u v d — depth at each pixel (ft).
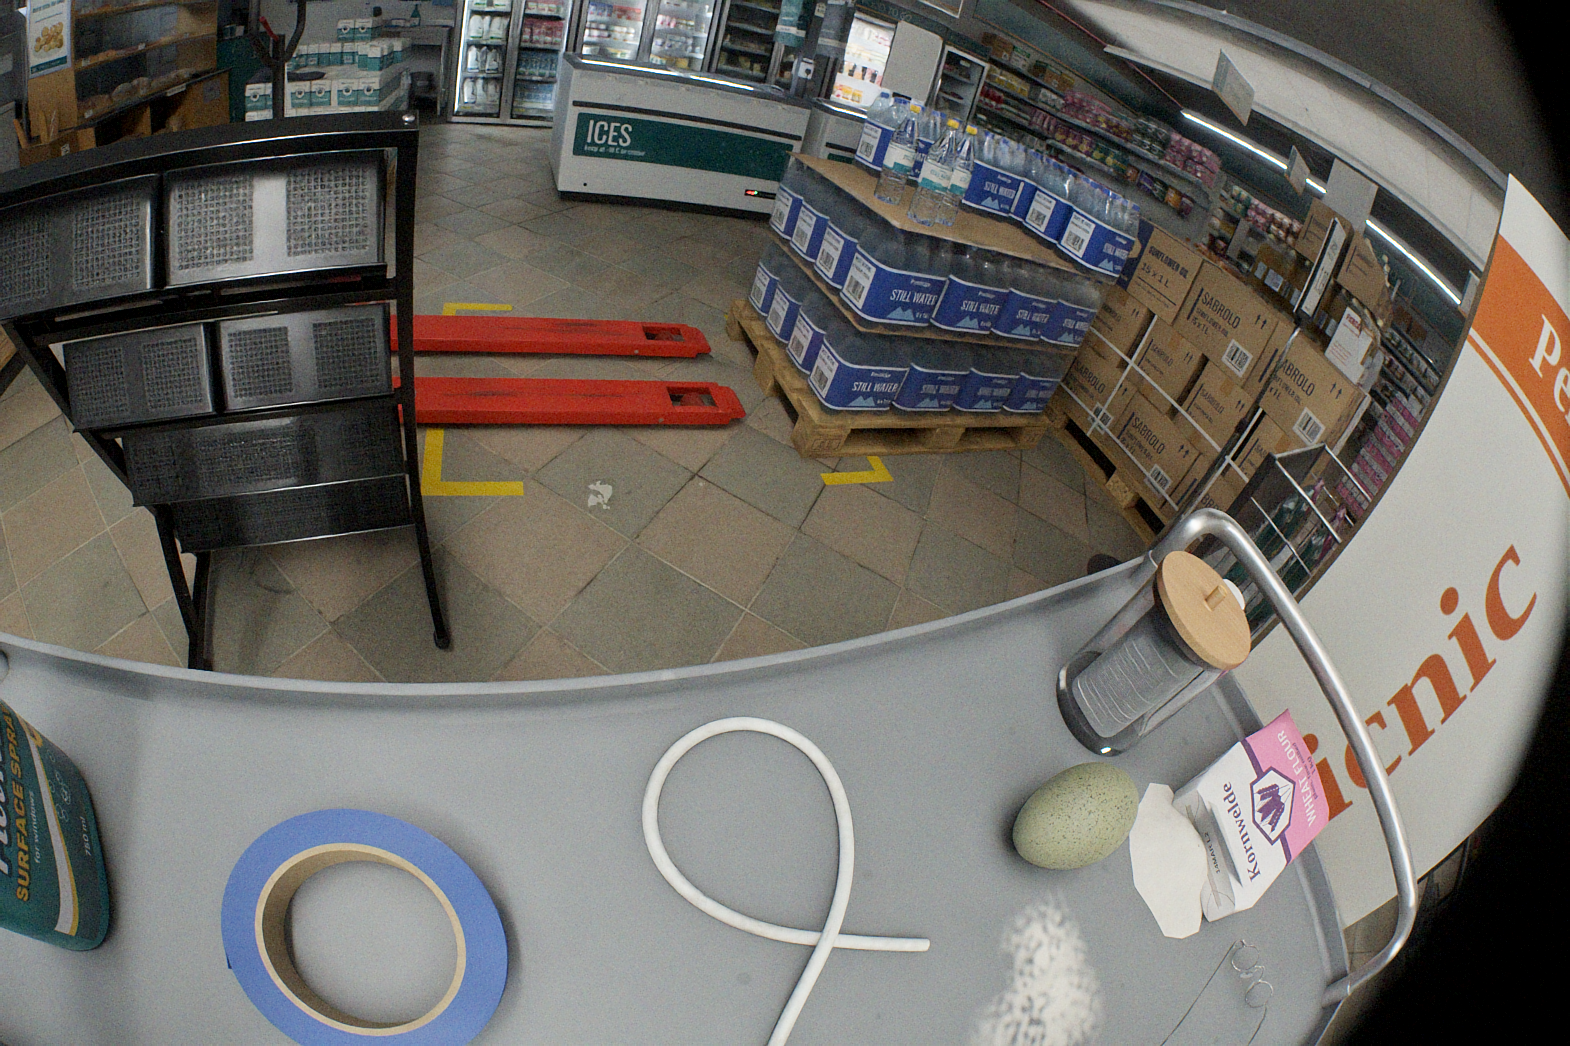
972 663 1.025
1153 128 12.741
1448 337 7.488
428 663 3.597
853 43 18.672
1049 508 6.101
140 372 1.932
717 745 0.845
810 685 0.957
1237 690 0.882
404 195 1.761
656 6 15.050
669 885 0.650
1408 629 0.502
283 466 2.760
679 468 5.636
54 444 4.036
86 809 0.444
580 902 0.612
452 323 6.475
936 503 5.846
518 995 0.484
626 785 0.771
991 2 18.197
